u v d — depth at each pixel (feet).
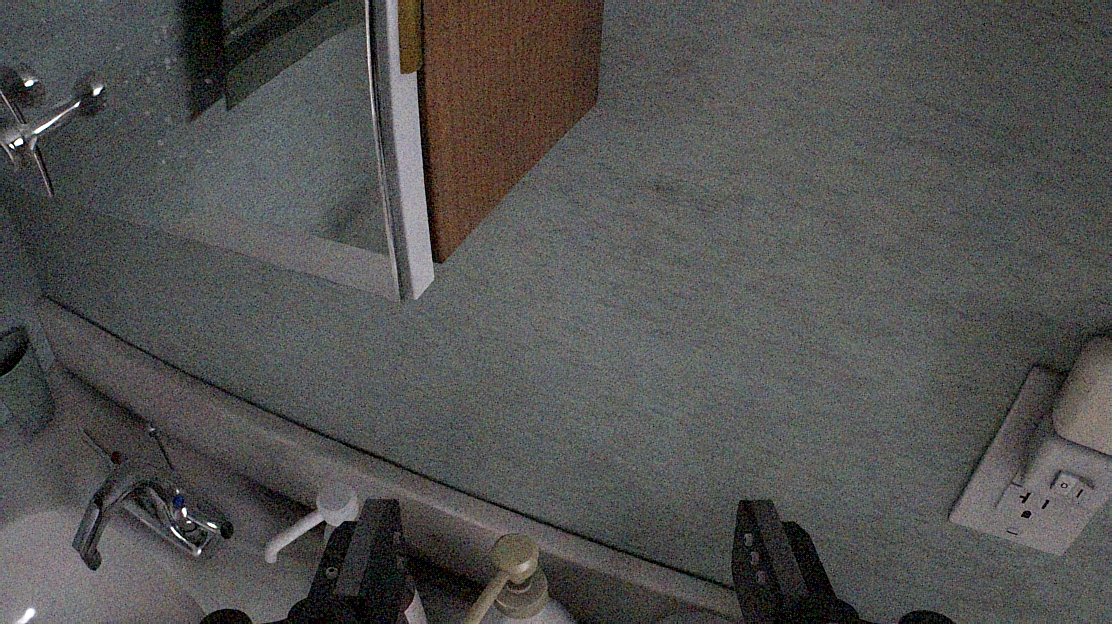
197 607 1.875
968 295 1.032
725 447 1.414
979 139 0.872
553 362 1.412
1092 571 1.310
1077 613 1.406
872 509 1.397
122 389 2.129
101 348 2.005
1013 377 1.095
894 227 1.003
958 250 0.991
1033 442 1.091
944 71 0.828
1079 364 0.949
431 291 1.391
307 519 1.425
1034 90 0.797
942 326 1.082
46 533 1.940
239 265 1.543
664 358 1.313
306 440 1.860
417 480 1.819
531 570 1.421
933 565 1.448
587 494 1.661
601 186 1.116
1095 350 0.923
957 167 0.910
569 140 1.077
